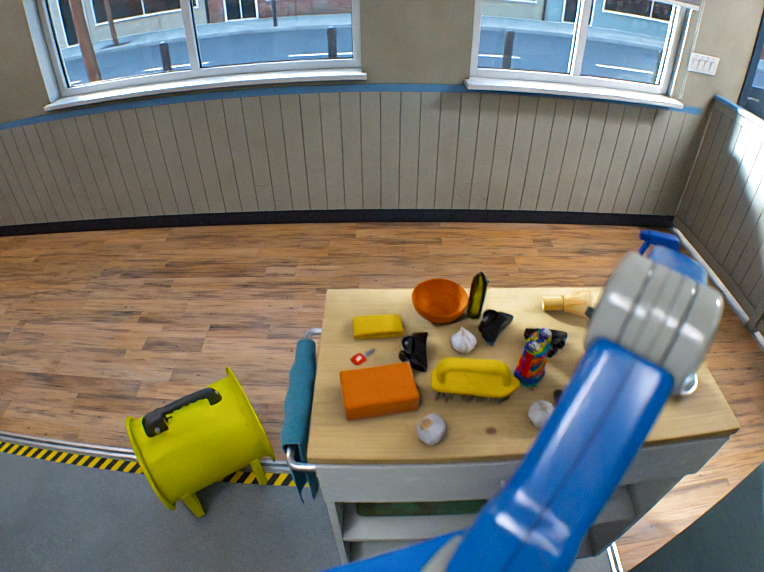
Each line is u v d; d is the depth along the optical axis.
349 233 2.862
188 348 2.106
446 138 2.584
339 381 0.844
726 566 0.712
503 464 0.733
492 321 0.922
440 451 0.726
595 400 0.318
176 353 2.080
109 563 1.290
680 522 1.373
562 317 0.968
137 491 1.520
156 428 1.276
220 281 2.504
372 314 0.985
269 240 2.815
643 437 0.298
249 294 2.415
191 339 2.153
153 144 2.574
